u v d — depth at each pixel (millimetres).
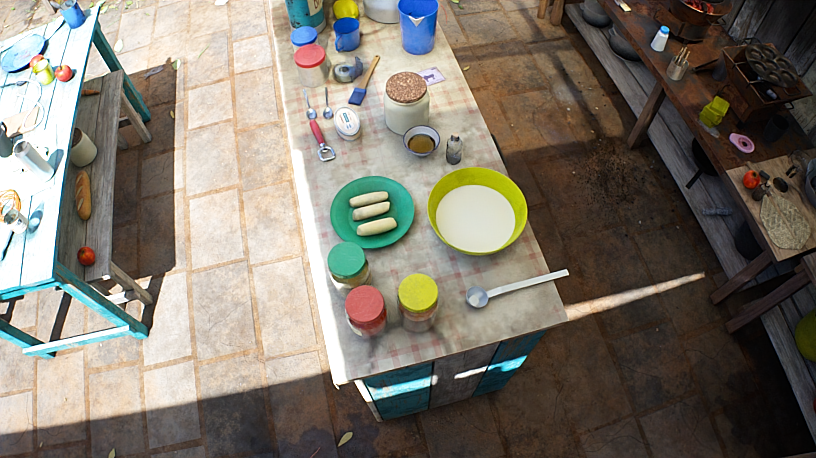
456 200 1155
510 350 1269
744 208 1656
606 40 2609
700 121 1831
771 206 1628
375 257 1151
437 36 1512
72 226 1737
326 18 1570
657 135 2278
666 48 2039
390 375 1165
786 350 1677
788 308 1761
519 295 1099
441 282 1118
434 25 1395
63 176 1497
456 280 1120
